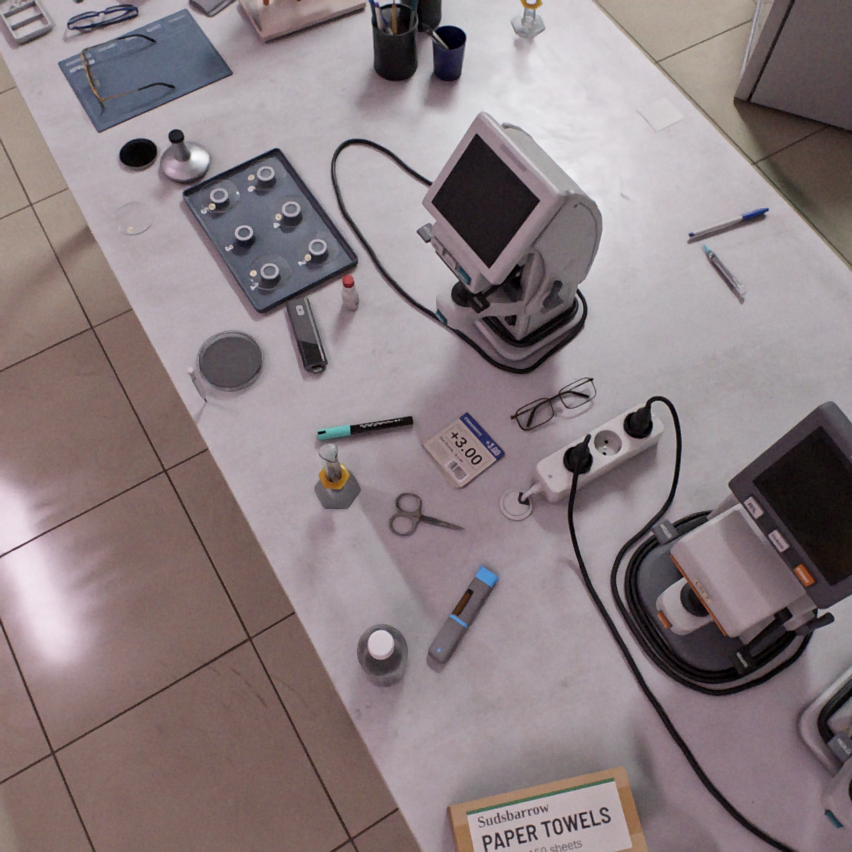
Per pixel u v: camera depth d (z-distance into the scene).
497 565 1.149
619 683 1.088
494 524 1.174
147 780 1.733
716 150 1.458
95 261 2.261
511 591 1.135
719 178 1.432
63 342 2.157
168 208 1.393
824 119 2.465
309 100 1.494
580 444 1.127
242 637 1.855
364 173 1.429
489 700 1.077
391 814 1.715
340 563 1.148
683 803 1.030
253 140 1.455
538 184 0.966
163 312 1.310
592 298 1.330
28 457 2.025
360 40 1.557
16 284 2.228
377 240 1.372
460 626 1.101
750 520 0.903
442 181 1.047
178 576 1.910
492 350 1.290
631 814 0.923
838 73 2.318
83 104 1.482
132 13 1.582
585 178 1.429
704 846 1.010
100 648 1.842
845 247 2.309
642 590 1.119
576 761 1.049
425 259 1.358
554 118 1.484
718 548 0.894
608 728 1.065
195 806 1.714
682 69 2.577
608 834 0.915
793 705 1.079
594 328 1.308
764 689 1.087
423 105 1.493
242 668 1.828
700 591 0.913
